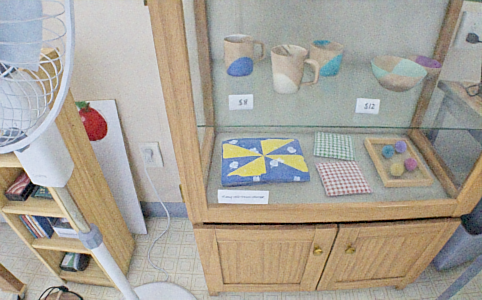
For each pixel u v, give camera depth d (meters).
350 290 1.065
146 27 0.831
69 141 0.769
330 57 0.718
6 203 0.786
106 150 1.079
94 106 0.990
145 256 1.203
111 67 0.913
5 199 0.784
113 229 1.038
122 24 0.823
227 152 0.899
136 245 1.247
